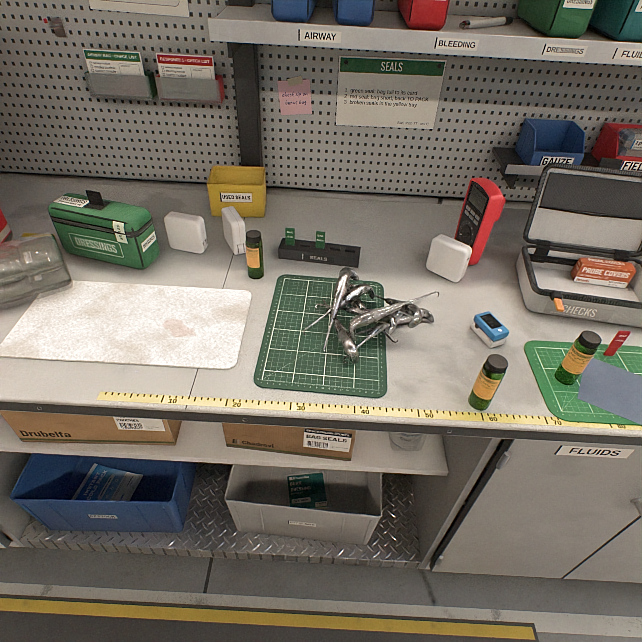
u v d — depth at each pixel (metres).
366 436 1.101
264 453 1.055
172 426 1.027
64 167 1.205
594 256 0.935
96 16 0.964
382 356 0.777
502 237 1.082
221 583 1.317
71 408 0.692
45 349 0.754
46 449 1.039
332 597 1.303
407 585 1.334
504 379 0.755
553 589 1.344
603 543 1.057
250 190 1.049
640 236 0.921
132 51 1.008
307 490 1.366
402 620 1.264
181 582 1.314
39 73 1.047
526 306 0.876
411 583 1.339
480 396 0.685
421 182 1.197
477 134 1.105
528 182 1.186
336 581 1.334
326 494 1.363
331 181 1.204
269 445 1.035
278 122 1.103
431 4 0.753
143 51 1.007
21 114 1.113
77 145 1.162
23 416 0.976
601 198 0.900
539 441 0.771
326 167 1.178
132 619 1.238
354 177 1.194
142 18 0.964
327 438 0.987
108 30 0.982
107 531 1.266
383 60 1.000
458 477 0.976
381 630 1.245
